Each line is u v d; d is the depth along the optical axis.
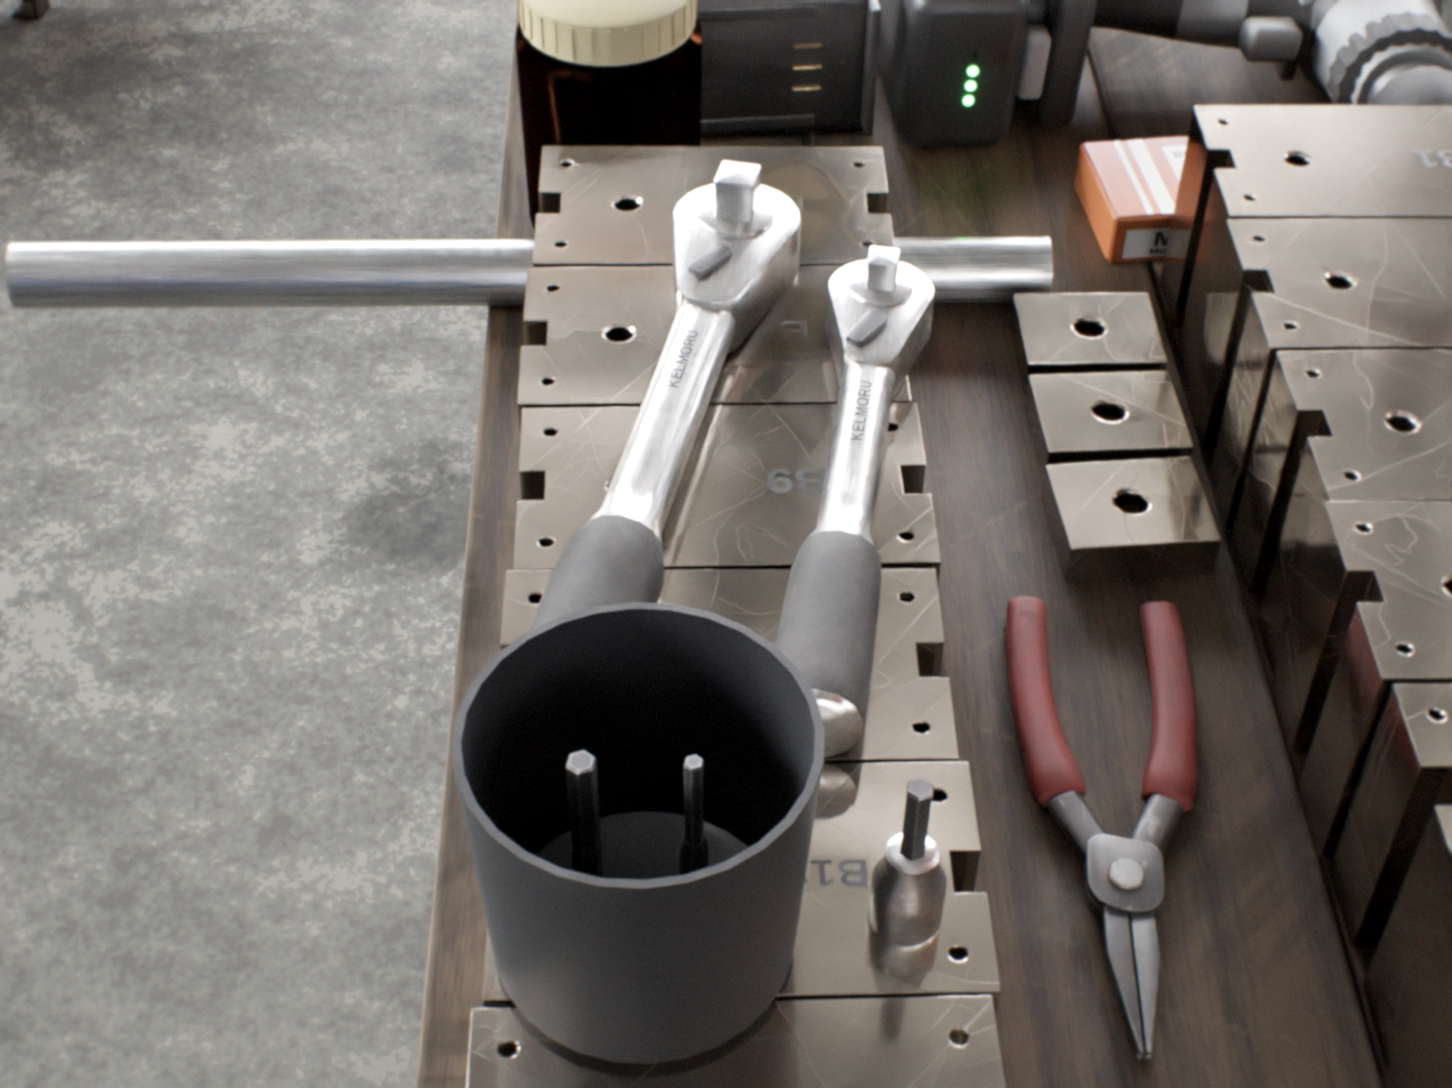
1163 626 0.693
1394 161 0.759
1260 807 0.649
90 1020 1.303
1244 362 0.711
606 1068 0.483
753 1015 0.486
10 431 1.706
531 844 0.515
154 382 1.753
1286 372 0.670
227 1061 1.283
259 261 0.808
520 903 0.446
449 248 0.813
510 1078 0.480
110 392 1.743
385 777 1.447
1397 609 0.594
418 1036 1.298
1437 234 0.727
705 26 0.876
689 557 0.605
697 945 0.446
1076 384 0.771
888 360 0.642
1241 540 0.723
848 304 0.662
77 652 1.529
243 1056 1.286
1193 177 0.786
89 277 0.806
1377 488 0.631
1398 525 0.619
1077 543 0.710
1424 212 0.736
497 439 0.770
